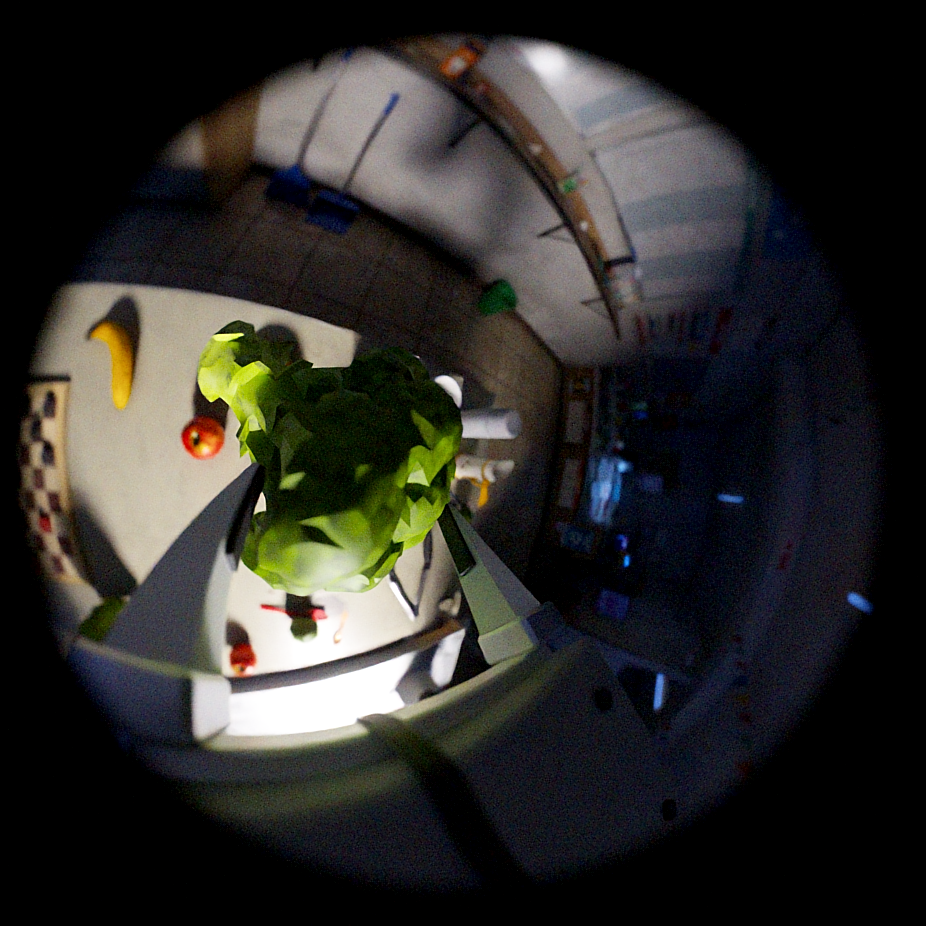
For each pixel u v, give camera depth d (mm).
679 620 1811
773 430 877
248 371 70
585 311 1420
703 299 680
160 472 148
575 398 2495
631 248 639
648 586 3011
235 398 73
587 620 2199
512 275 1246
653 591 2802
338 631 386
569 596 2814
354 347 347
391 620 488
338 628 386
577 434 2465
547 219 691
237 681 210
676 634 1581
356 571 51
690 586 2580
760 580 618
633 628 1940
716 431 2559
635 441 4085
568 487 2511
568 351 2165
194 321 144
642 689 2140
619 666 1582
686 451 3146
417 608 526
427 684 508
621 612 2304
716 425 2365
